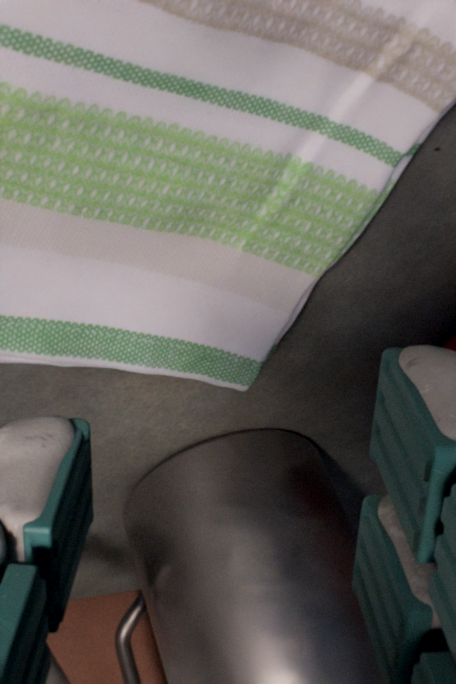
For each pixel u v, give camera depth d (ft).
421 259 1.332
